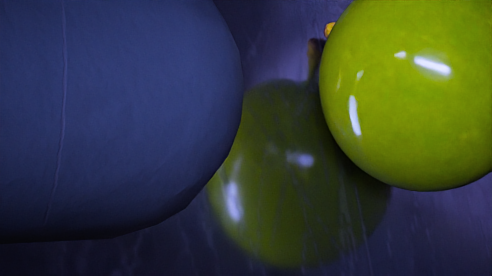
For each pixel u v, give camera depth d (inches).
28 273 6.02
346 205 7.66
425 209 8.11
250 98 7.59
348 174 7.81
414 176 7.17
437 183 7.22
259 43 7.89
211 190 7.03
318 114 7.91
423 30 6.90
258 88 7.68
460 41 6.87
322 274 7.25
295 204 7.39
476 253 8.22
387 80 6.91
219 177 7.11
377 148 7.11
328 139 7.86
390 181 7.37
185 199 1.99
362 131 7.11
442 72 6.82
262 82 7.73
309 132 7.78
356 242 7.56
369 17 7.11
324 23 8.40
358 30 7.12
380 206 7.85
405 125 6.92
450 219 8.22
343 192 7.70
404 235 7.86
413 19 6.95
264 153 7.44
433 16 6.94
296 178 7.50
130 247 6.48
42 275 6.07
